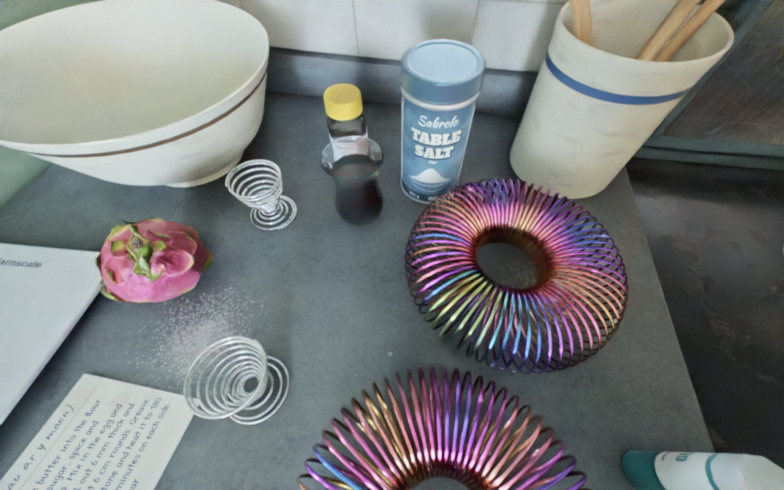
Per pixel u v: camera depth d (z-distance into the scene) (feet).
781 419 0.929
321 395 0.881
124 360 0.937
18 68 1.142
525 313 0.982
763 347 1.034
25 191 1.289
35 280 1.013
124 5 1.293
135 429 0.841
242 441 0.826
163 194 1.283
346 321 0.995
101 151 0.868
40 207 1.246
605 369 0.919
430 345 0.954
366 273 1.087
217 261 1.115
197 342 0.963
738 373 0.991
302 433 0.833
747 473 0.536
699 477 0.599
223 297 1.041
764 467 0.541
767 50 1.067
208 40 1.373
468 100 0.912
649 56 0.812
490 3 1.225
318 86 1.597
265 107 1.598
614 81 0.871
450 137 0.993
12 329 0.931
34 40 1.182
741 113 1.222
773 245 1.239
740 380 0.981
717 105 1.212
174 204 1.255
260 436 0.831
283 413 0.858
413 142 1.039
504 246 1.146
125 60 1.353
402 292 1.048
